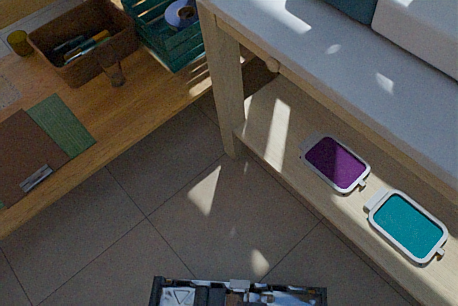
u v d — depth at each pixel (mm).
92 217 1408
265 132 1307
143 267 1302
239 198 1420
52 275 1302
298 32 730
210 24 946
